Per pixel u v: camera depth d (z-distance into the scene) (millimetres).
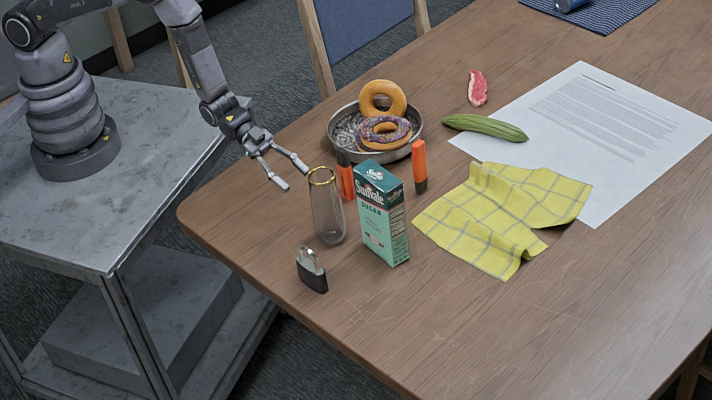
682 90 1795
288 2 3925
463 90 1857
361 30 2365
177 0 1388
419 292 1373
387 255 1416
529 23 2086
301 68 3416
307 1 2171
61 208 1609
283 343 2236
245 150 1486
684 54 1916
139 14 3562
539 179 1569
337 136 1737
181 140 1772
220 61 3519
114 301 1506
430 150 1687
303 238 1501
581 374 1207
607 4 2138
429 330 1304
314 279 1369
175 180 1658
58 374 1991
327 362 2173
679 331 1254
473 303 1343
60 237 1536
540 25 2073
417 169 1535
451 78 1902
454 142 1703
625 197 1523
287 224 1536
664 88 1806
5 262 2568
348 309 1353
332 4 2257
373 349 1280
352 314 1344
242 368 2032
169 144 1763
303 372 2150
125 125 1837
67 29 3314
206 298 2054
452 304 1345
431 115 1787
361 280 1405
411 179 1616
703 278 1340
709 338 1258
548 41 2006
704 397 1969
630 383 1184
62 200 1630
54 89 1584
